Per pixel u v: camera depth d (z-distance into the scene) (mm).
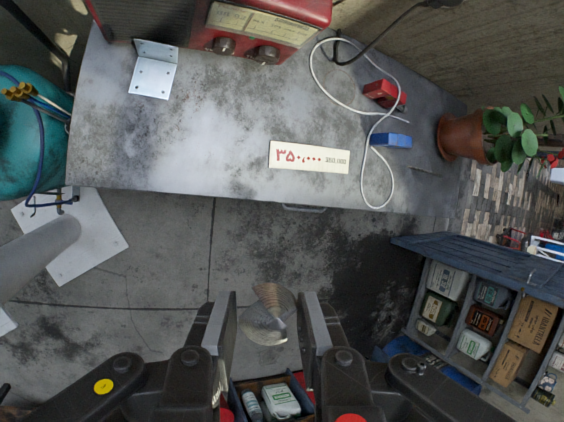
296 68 410
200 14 235
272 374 1687
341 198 493
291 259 1576
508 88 459
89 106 293
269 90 399
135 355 60
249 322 81
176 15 229
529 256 1465
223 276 1415
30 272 576
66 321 1068
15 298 928
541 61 316
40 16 335
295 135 432
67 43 471
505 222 2945
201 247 1337
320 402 66
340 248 1719
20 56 494
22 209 901
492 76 436
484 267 1314
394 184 547
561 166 4410
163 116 341
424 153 576
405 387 55
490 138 515
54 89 494
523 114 386
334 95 449
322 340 75
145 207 1184
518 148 394
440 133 580
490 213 2657
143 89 319
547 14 214
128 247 1175
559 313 1230
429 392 51
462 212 2332
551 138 1226
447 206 653
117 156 324
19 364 949
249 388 1527
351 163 489
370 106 486
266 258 1506
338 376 59
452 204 663
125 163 331
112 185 327
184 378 55
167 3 205
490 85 478
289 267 1581
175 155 359
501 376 1323
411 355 65
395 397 57
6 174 426
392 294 2053
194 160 372
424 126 563
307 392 1489
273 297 75
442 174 620
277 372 1702
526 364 1360
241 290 1474
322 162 457
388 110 508
